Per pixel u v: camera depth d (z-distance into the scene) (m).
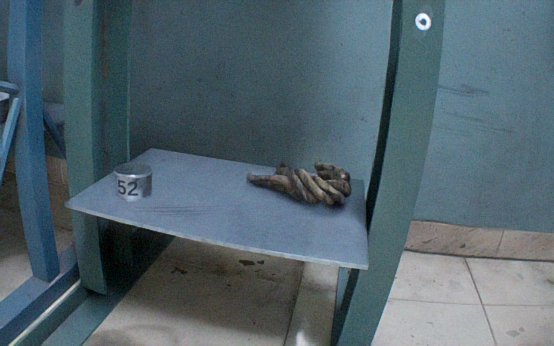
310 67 0.837
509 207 0.775
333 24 0.799
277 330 0.619
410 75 0.404
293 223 0.482
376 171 0.541
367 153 0.848
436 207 0.831
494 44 0.704
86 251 0.598
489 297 0.667
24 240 0.803
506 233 0.791
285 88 0.863
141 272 0.745
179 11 0.882
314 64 0.833
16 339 0.513
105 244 0.692
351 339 0.509
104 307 0.629
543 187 0.736
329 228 0.472
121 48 0.600
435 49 0.389
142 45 0.928
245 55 0.868
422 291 0.715
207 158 0.692
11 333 0.505
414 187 0.433
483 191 0.788
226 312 0.660
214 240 0.435
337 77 0.826
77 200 0.496
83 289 0.631
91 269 0.606
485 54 0.717
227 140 0.930
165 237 0.882
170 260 0.807
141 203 0.507
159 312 0.644
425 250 0.863
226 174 0.626
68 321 0.577
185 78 0.920
